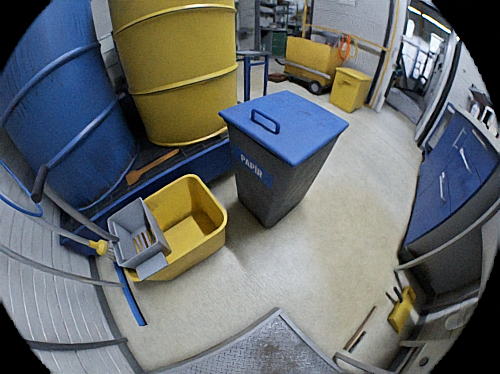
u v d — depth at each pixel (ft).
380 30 2.784
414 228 1.836
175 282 2.118
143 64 1.348
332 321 1.645
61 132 0.961
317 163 1.770
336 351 1.297
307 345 1.327
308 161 1.448
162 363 1.246
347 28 3.993
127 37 1.023
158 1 0.744
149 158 2.371
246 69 2.614
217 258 2.371
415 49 8.519
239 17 8.084
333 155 3.683
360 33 3.691
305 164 1.445
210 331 1.687
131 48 1.154
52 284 0.809
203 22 1.165
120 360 0.919
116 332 1.361
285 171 1.372
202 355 1.295
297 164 1.189
